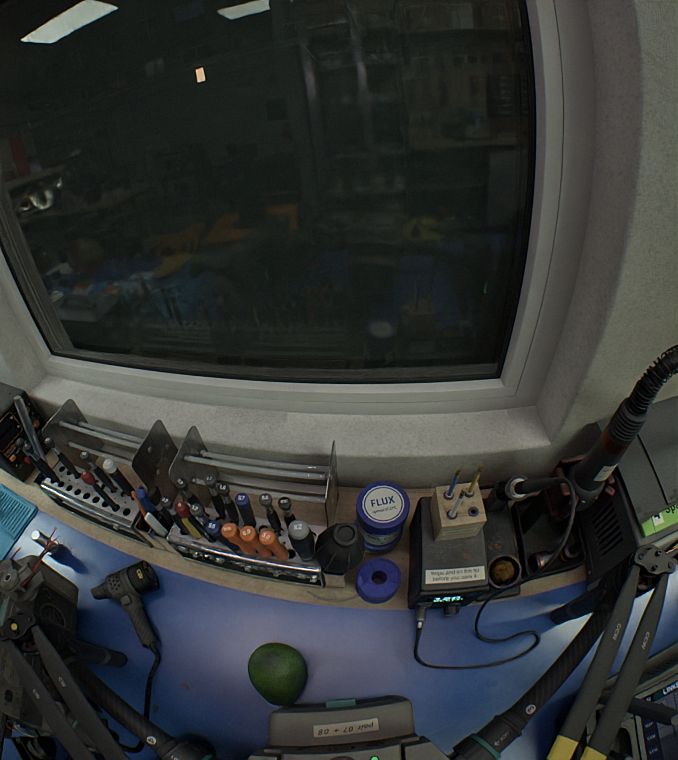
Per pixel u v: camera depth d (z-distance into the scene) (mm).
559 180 281
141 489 368
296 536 264
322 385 494
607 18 173
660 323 230
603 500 203
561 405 328
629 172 203
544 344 361
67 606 249
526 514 295
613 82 198
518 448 354
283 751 69
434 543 271
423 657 192
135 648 239
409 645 214
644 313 234
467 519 253
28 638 132
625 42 162
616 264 236
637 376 262
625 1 139
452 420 432
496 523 320
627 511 175
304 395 496
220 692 186
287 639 254
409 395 449
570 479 239
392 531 304
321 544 276
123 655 224
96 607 292
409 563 310
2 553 345
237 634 266
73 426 523
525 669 118
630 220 211
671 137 164
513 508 329
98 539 403
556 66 236
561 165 275
